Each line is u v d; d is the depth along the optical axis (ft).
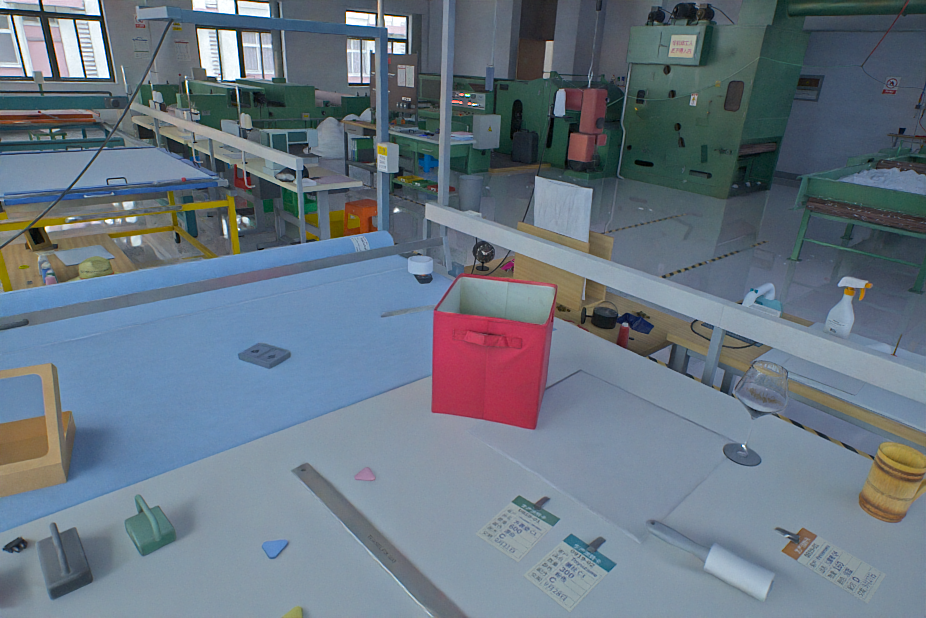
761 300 7.175
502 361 4.402
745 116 25.982
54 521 3.488
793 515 3.845
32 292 5.937
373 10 48.375
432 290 7.276
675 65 27.921
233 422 4.500
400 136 23.923
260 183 15.895
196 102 30.079
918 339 13.480
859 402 5.491
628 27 42.867
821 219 24.597
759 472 4.246
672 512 3.817
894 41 28.776
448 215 9.159
